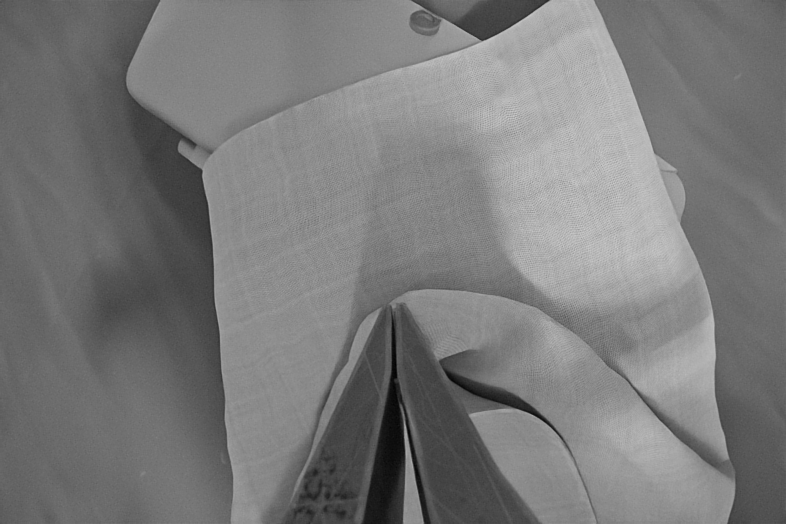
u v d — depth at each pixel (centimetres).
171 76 15.6
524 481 14.3
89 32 19.5
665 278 12.8
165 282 18.1
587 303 13.0
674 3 17.1
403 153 14.4
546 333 11.4
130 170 18.7
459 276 13.8
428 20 15.0
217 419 17.4
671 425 14.6
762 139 16.3
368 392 8.5
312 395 15.9
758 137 16.3
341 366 15.6
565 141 13.4
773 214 16.0
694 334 13.2
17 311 18.7
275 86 15.1
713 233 16.2
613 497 13.5
